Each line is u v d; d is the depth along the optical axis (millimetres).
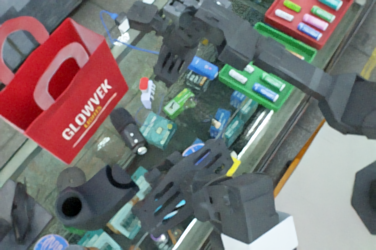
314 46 897
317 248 821
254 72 888
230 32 546
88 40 766
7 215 791
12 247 763
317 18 933
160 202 415
